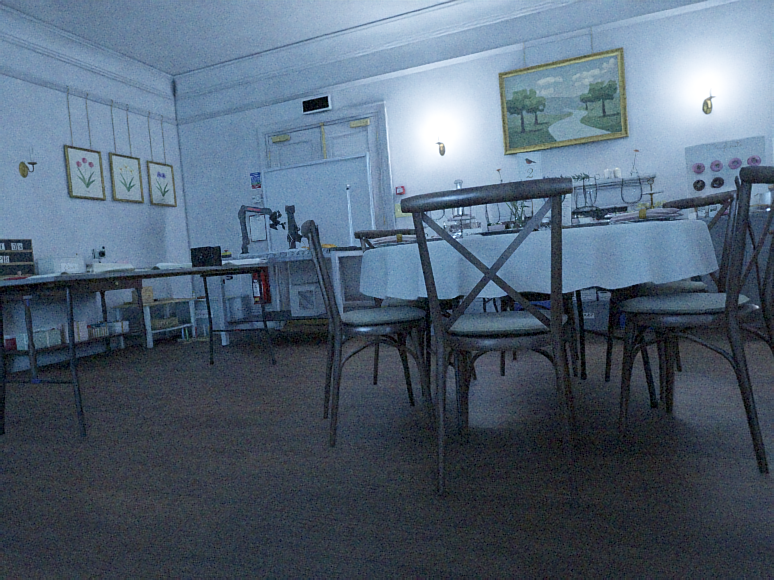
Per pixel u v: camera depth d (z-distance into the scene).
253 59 5.910
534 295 2.761
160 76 6.169
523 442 1.868
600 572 1.098
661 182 4.640
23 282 2.234
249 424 2.369
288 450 1.989
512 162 5.098
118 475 1.880
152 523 1.488
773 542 1.151
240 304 6.123
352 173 5.434
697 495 1.386
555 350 1.425
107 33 5.086
